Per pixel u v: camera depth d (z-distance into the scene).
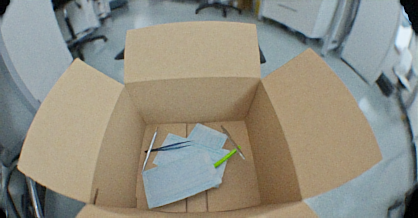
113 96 0.231
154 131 0.373
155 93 0.291
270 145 0.238
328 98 0.151
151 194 0.255
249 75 0.267
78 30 0.917
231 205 0.256
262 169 0.267
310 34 0.806
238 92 0.303
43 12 0.186
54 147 0.109
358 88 0.582
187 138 0.360
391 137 0.290
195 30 0.251
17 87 0.117
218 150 0.326
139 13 1.695
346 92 0.127
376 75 0.525
